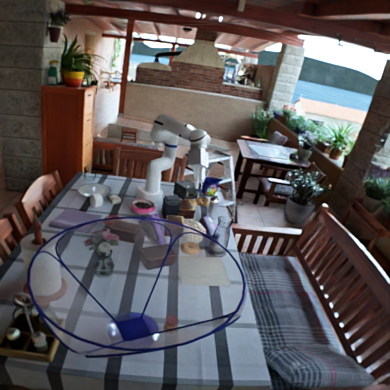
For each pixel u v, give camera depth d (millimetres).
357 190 3296
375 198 2516
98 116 6894
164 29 8708
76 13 5899
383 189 2426
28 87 2615
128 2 2362
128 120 7030
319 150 4541
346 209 3456
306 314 1544
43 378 795
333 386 980
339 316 1423
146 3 2339
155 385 813
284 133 5984
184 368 863
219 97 6998
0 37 2354
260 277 1768
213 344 961
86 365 818
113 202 1710
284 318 1477
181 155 5951
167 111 7136
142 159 2336
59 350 846
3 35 2349
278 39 6332
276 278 1775
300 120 5331
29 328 826
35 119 2775
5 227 1262
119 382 801
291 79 6592
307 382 966
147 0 2326
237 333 1016
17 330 791
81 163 2959
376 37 2498
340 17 1952
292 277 1817
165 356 893
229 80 7950
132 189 1932
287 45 6211
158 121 1548
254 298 1611
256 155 4191
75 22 7264
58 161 2943
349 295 1418
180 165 2355
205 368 873
